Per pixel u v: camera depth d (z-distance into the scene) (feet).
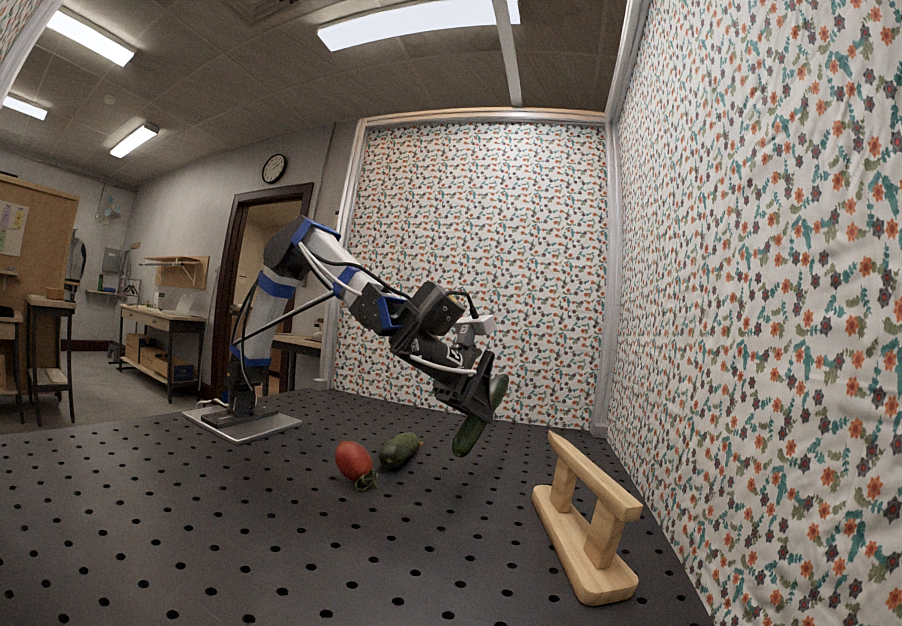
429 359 1.656
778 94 0.543
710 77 0.959
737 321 0.958
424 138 3.728
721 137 0.993
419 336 1.632
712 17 0.758
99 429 1.245
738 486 0.751
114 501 0.786
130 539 0.653
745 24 0.564
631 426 2.137
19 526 0.296
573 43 4.859
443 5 4.198
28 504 0.413
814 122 0.420
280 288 2.003
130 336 9.582
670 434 1.443
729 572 0.609
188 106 6.915
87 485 0.765
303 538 1.066
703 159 1.200
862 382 0.322
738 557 0.601
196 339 9.863
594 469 1.188
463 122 3.599
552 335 3.251
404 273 3.686
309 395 3.342
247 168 9.664
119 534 0.641
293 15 4.426
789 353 0.630
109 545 0.562
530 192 3.376
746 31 0.577
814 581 0.259
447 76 6.551
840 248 0.414
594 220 3.191
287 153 9.187
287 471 1.605
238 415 2.060
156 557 0.647
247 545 0.918
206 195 10.234
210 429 1.820
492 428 3.008
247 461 1.591
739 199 0.924
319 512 1.284
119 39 3.294
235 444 1.749
